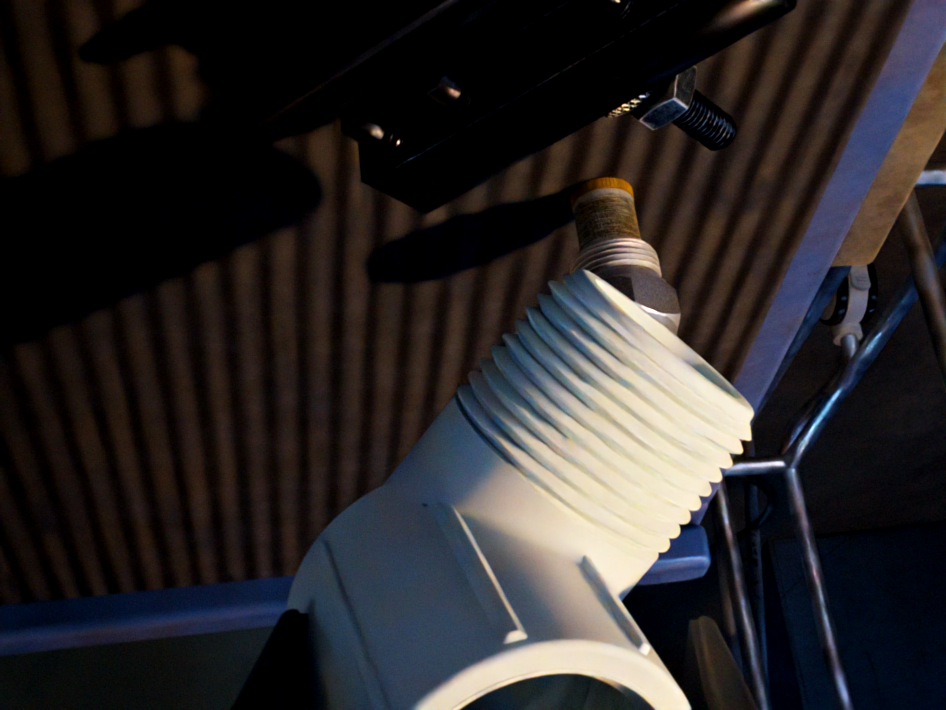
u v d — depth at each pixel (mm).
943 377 1578
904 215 1659
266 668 182
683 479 200
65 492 324
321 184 250
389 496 201
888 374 2763
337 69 195
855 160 281
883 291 2497
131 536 348
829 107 258
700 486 204
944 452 3120
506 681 170
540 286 289
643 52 202
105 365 285
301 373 300
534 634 172
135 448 314
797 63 246
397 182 216
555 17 206
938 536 3436
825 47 244
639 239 258
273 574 381
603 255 254
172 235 254
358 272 274
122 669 1096
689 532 412
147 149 235
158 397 298
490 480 194
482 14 190
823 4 235
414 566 186
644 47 201
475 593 179
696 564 409
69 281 260
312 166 246
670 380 194
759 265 298
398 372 307
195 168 241
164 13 211
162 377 292
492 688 169
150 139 233
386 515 197
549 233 275
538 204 266
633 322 196
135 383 292
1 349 274
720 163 266
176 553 361
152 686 1094
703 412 196
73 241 251
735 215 281
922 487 3261
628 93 209
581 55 201
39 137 228
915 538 3422
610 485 194
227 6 212
